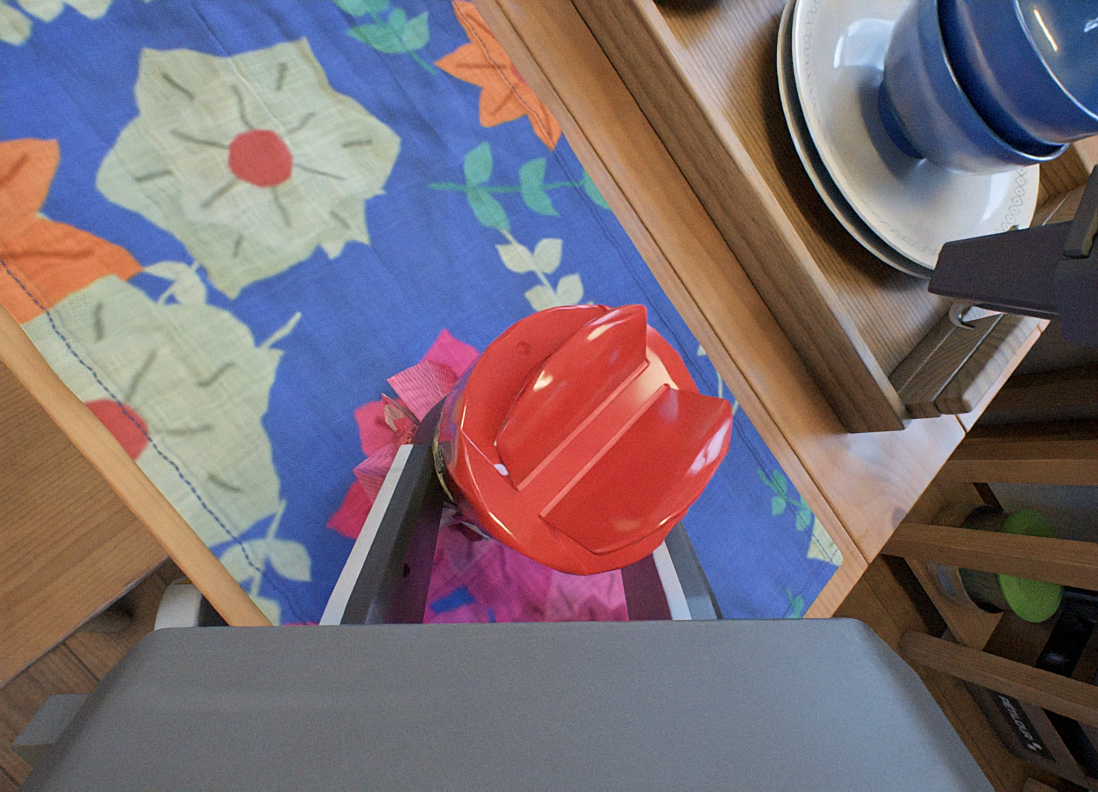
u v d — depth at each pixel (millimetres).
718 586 236
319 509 182
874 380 246
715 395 249
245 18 193
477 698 55
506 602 201
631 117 253
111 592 390
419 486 107
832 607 260
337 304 192
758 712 54
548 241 227
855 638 62
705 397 81
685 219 257
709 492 241
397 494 103
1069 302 131
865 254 290
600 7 238
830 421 276
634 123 253
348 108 203
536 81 237
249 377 180
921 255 262
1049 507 1190
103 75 175
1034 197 305
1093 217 122
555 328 84
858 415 265
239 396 178
